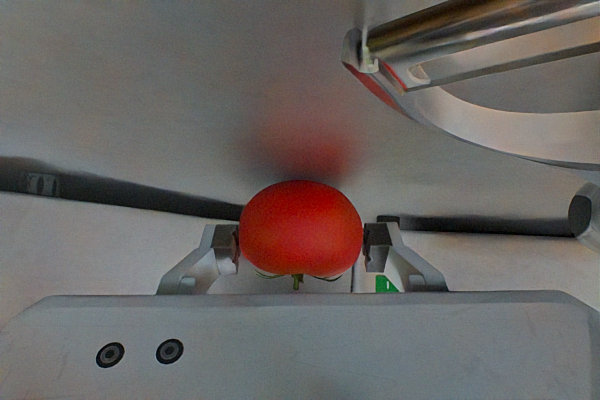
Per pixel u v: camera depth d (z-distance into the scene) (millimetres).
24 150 144
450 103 59
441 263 292
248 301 122
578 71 55
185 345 110
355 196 216
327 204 147
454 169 127
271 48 55
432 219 335
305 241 142
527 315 115
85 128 107
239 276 320
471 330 112
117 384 101
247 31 51
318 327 114
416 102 54
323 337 111
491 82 61
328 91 70
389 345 109
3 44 58
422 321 115
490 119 60
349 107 77
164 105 83
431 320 115
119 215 214
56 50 60
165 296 125
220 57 59
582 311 115
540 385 99
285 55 57
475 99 68
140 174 187
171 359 106
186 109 85
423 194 189
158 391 100
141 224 228
